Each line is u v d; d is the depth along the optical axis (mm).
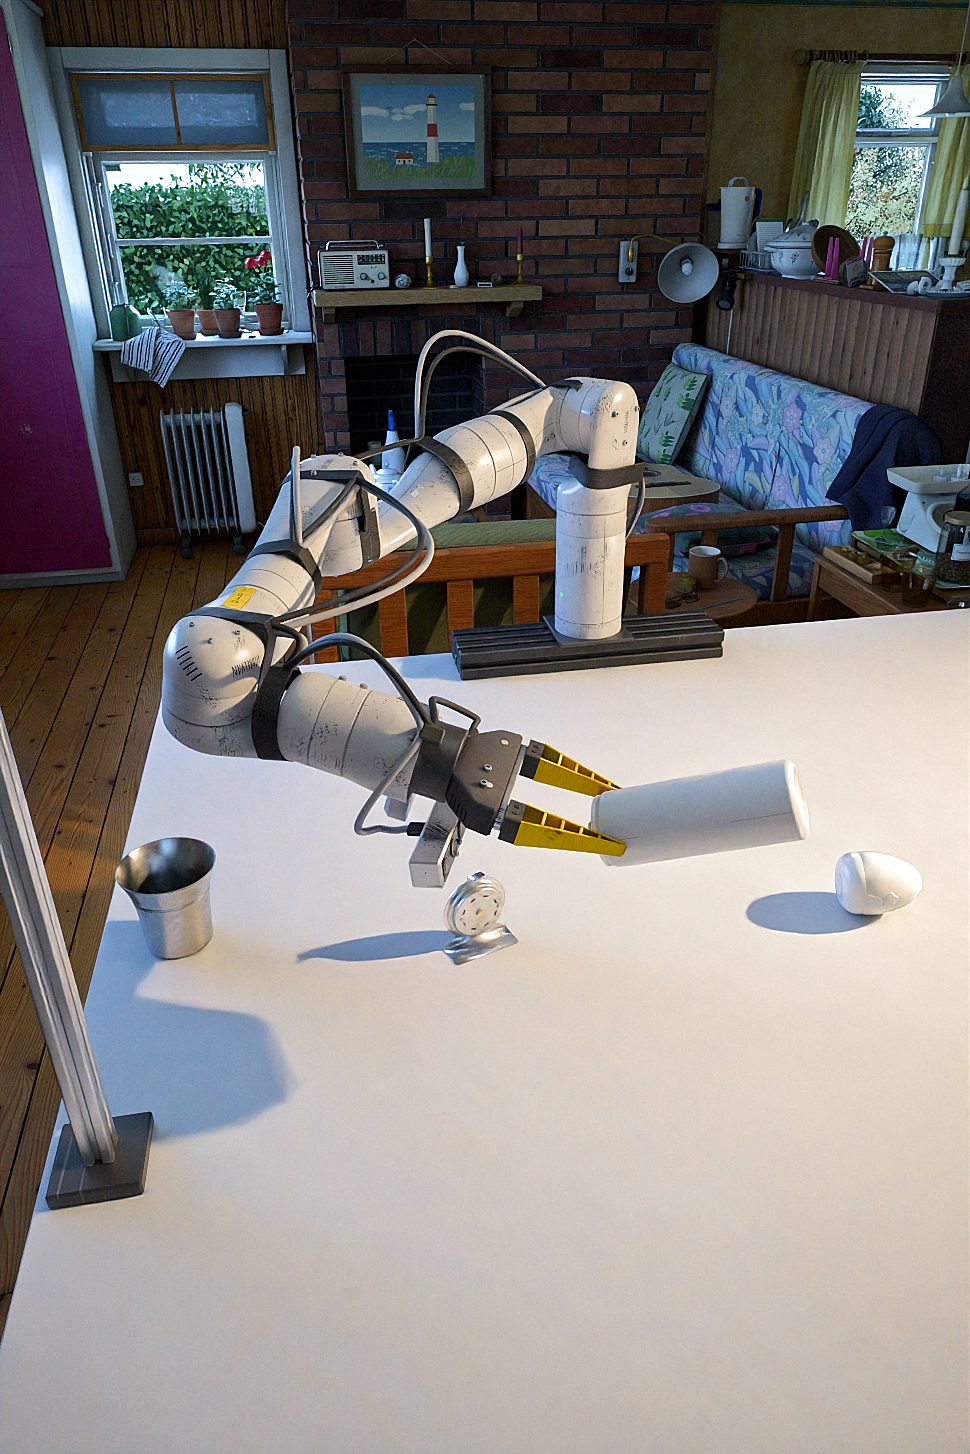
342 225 3740
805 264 3480
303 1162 674
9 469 3750
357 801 1077
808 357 3442
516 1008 799
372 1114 708
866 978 824
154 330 3925
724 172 4250
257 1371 554
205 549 4400
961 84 3925
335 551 980
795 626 1496
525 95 3663
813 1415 530
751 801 675
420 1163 672
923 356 2822
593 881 946
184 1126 701
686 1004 801
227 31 3685
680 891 931
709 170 4235
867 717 1234
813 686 1313
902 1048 757
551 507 3786
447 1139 689
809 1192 649
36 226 3415
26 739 2860
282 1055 758
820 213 4301
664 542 1872
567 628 1351
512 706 1273
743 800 677
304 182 3653
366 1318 579
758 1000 804
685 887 936
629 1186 654
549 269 3953
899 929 879
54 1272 607
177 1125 702
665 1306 583
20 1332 575
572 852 988
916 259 4613
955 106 3912
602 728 1217
